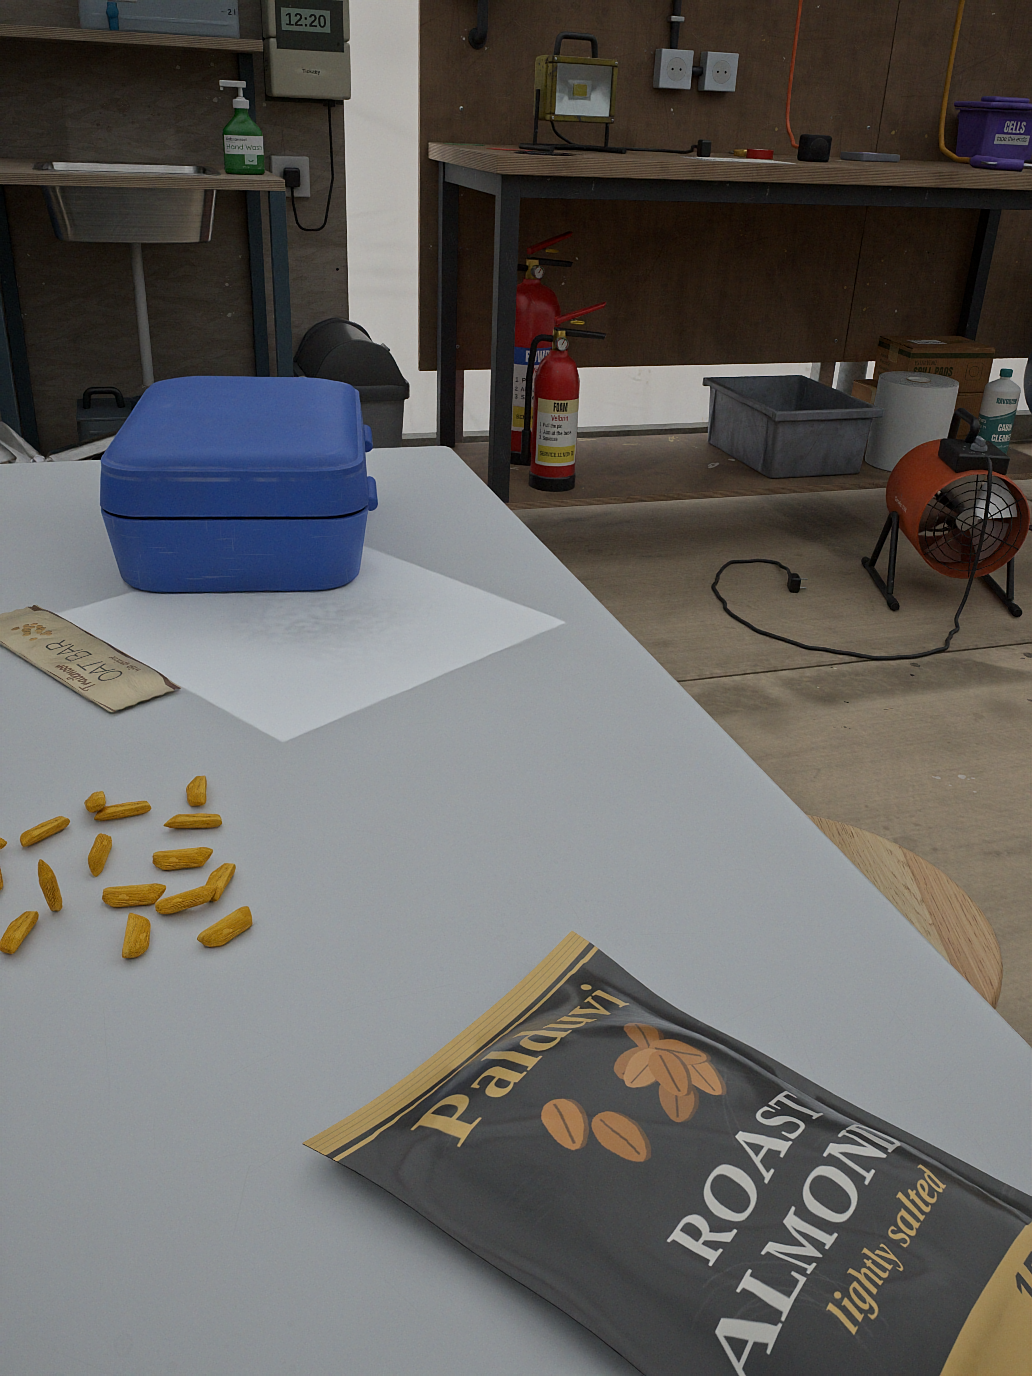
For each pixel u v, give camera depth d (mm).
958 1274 251
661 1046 300
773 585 2718
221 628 586
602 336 2633
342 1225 280
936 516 2584
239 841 421
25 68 2424
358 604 621
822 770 1957
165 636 575
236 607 611
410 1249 275
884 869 918
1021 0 3066
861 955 379
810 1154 270
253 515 603
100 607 603
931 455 2643
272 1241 275
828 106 3027
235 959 364
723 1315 245
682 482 2844
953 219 3275
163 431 631
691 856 425
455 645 580
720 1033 334
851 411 2866
